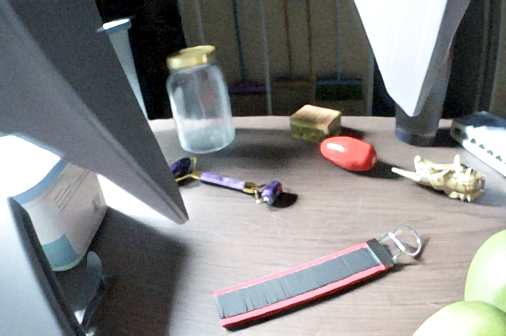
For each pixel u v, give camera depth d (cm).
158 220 31.7
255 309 21.4
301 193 33.0
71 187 26.2
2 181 22.1
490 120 35.6
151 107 286.1
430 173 29.3
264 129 46.3
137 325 21.3
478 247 23.1
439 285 21.0
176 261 26.8
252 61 184.4
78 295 23.7
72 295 23.7
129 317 21.9
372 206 29.9
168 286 24.5
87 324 20.1
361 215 29.1
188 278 25.1
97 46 5.7
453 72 210.3
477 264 16.6
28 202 21.0
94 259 23.3
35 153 25.9
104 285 23.8
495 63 149.0
